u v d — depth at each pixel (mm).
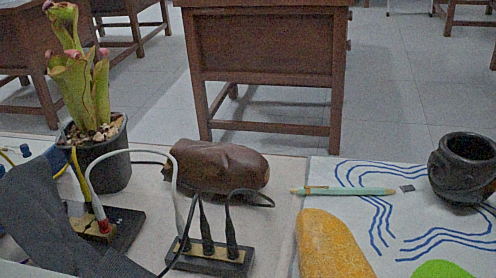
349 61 3041
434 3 3887
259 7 1700
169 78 3021
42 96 2332
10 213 366
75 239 422
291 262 402
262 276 392
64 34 454
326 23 1699
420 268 379
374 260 394
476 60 2903
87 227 439
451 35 3415
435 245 402
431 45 3230
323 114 2366
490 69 2749
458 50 3099
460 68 2796
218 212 477
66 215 429
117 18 4820
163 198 507
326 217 391
